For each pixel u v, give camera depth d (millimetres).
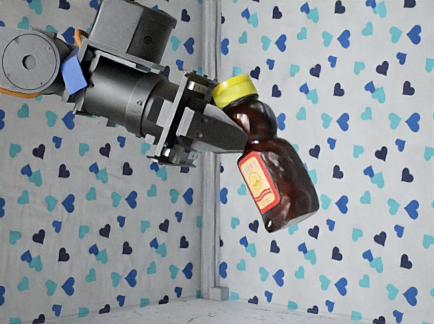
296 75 2168
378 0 2024
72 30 2059
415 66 1970
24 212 1992
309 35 2143
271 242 2225
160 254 2244
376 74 2031
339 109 2094
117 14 1010
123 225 2168
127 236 2176
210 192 2305
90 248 2108
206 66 2309
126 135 2166
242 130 983
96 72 1023
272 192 970
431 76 1946
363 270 2062
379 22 2024
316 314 2142
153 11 1008
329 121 2112
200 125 964
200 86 993
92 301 2116
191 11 2287
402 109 1992
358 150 2064
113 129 2141
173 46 2252
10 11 1956
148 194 2214
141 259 2206
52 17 2024
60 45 1049
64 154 2055
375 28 2030
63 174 2055
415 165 1974
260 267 2248
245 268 2278
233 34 2288
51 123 2030
